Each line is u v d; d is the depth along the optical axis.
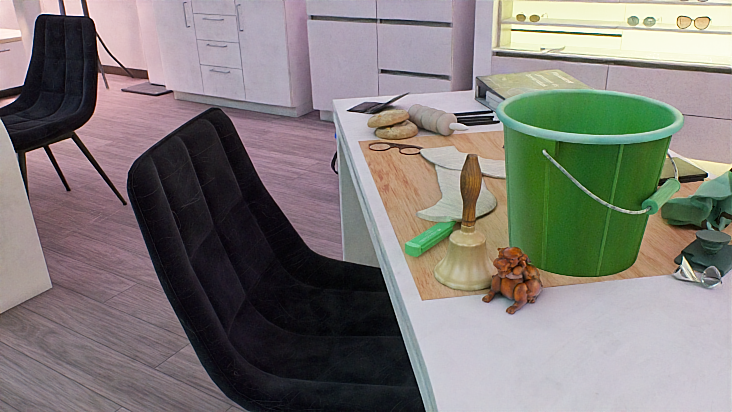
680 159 1.106
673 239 0.863
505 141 0.793
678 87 2.902
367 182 1.094
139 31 5.310
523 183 0.768
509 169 0.794
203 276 1.051
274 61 4.062
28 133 2.450
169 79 4.658
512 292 0.723
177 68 4.570
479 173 0.732
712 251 0.799
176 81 4.626
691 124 2.930
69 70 2.758
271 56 4.060
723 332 0.672
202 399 1.702
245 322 1.148
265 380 1.028
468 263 0.761
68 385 1.772
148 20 4.897
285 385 1.027
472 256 0.759
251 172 1.285
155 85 5.133
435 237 0.863
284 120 4.156
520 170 0.766
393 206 0.994
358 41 3.687
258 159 3.466
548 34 3.358
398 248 0.867
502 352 0.652
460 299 0.745
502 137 1.295
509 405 0.599
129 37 5.405
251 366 1.059
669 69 2.901
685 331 0.675
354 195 1.669
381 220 0.951
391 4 3.486
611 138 0.679
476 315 0.713
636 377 0.624
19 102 2.821
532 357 0.645
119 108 4.578
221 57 4.298
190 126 1.134
